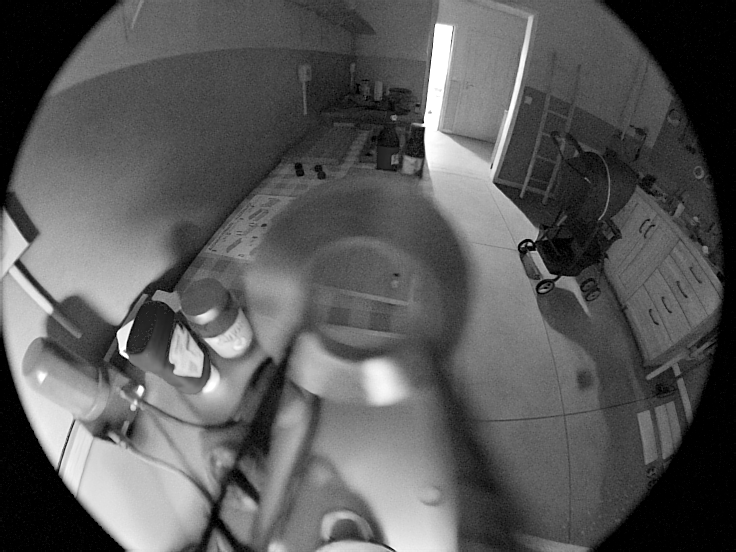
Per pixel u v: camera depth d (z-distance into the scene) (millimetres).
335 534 191
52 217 178
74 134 178
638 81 1040
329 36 1137
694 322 588
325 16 926
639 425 715
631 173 795
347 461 261
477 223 2005
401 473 250
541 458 770
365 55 1865
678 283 763
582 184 947
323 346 80
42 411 133
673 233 813
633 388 898
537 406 959
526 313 1364
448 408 63
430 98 5177
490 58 2837
